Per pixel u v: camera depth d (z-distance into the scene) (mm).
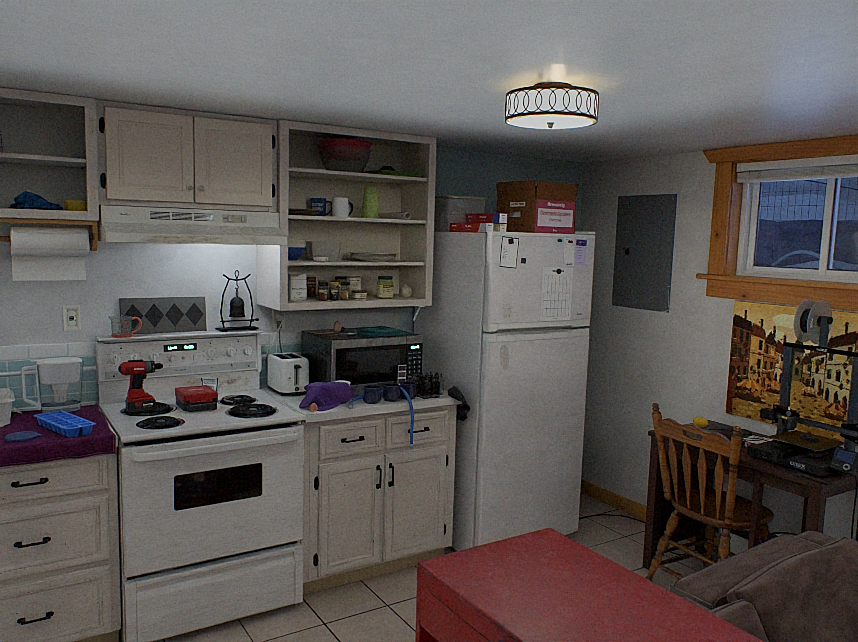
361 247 3873
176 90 2619
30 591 2639
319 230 3730
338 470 3268
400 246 3995
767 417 3347
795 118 2844
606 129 3259
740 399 3756
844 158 3287
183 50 2029
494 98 2605
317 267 3749
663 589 1190
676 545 3451
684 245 4038
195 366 3396
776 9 1536
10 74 2419
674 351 4127
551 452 3789
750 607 1935
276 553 3109
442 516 3621
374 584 3472
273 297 3389
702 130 3211
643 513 4353
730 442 3089
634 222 4323
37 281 3069
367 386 3398
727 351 3833
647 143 3686
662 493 3718
